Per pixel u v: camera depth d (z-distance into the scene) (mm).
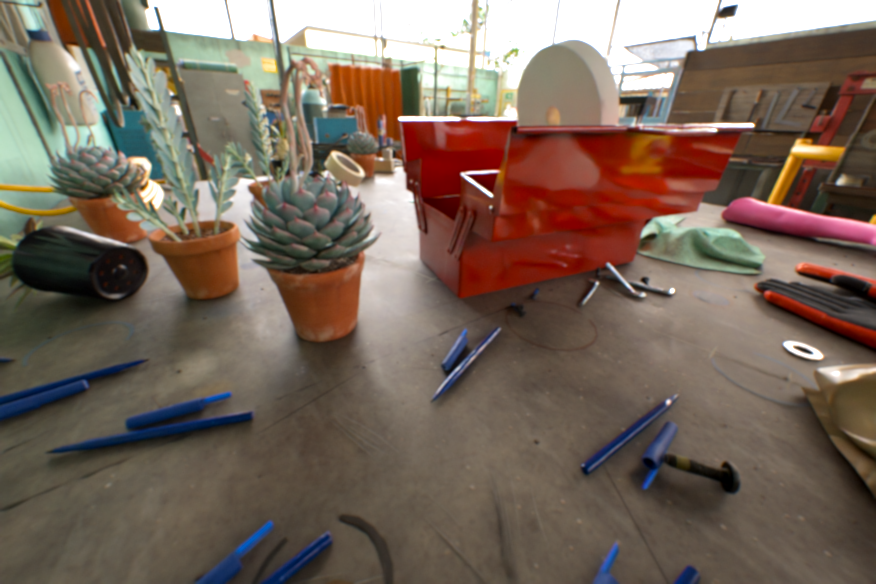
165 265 545
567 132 303
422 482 227
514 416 278
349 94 4793
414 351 353
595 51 341
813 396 295
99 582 176
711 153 412
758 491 224
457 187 546
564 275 523
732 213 810
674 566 185
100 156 578
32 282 406
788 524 206
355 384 308
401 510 210
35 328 381
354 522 203
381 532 199
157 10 2115
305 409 281
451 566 184
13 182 783
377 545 192
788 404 293
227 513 207
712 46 5235
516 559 187
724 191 3724
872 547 195
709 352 359
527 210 341
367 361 338
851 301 426
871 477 227
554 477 231
